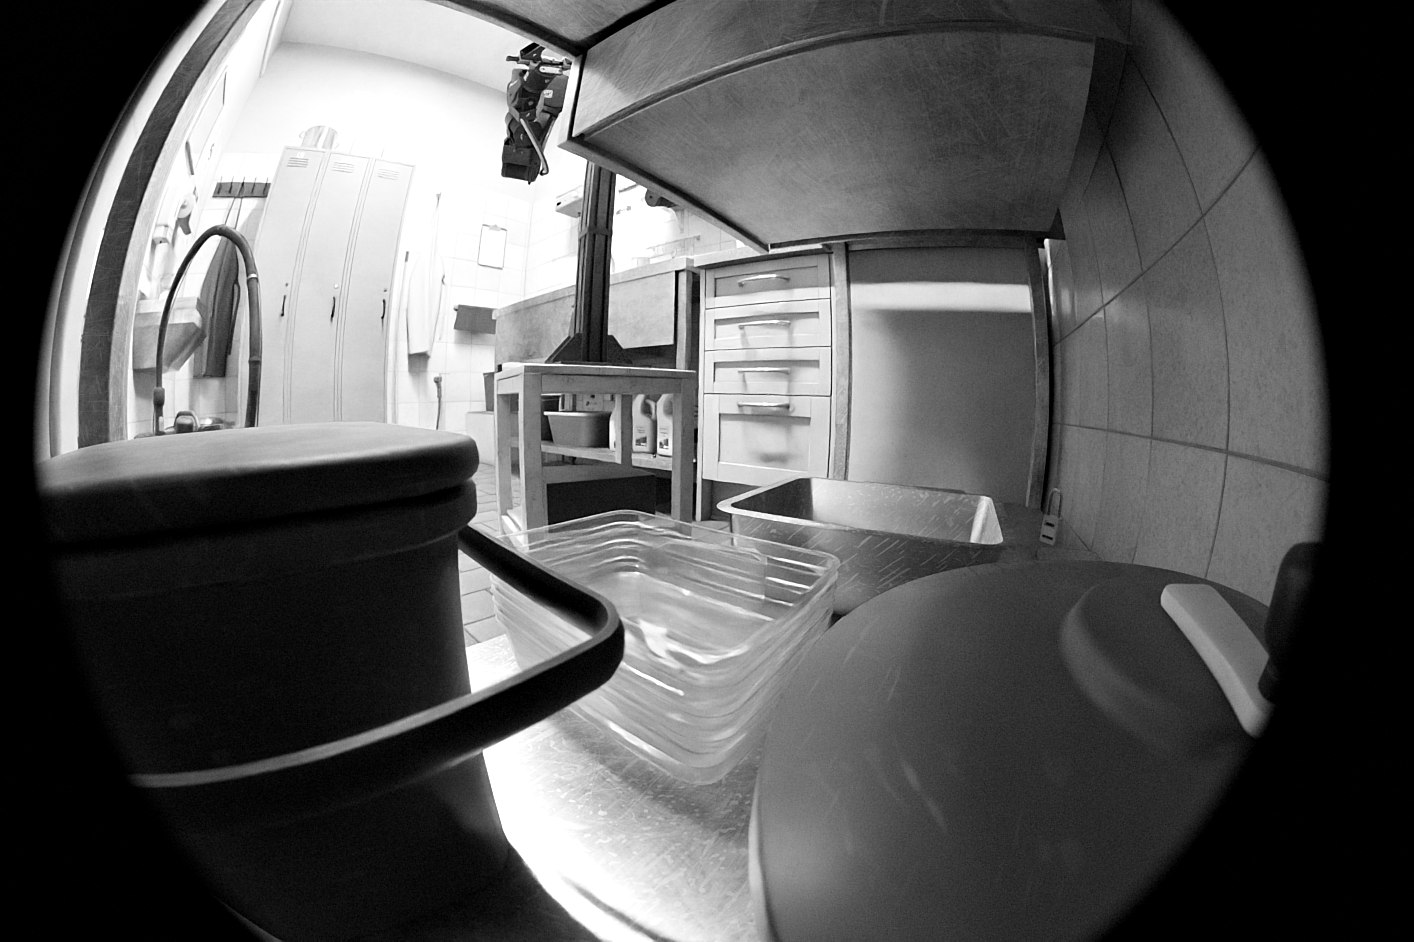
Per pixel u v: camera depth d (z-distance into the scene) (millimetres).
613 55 324
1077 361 596
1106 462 431
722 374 1409
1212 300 116
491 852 108
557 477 884
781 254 1212
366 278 1707
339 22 987
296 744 54
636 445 1726
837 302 1041
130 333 423
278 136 1196
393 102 1797
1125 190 236
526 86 580
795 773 65
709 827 159
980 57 168
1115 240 314
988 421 918
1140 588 71
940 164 354
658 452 1651
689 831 156
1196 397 167
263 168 1201
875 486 586
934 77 216
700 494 1483
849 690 88
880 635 111
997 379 894
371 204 1624
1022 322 832
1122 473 362
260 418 1308
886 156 369
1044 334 721
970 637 94
